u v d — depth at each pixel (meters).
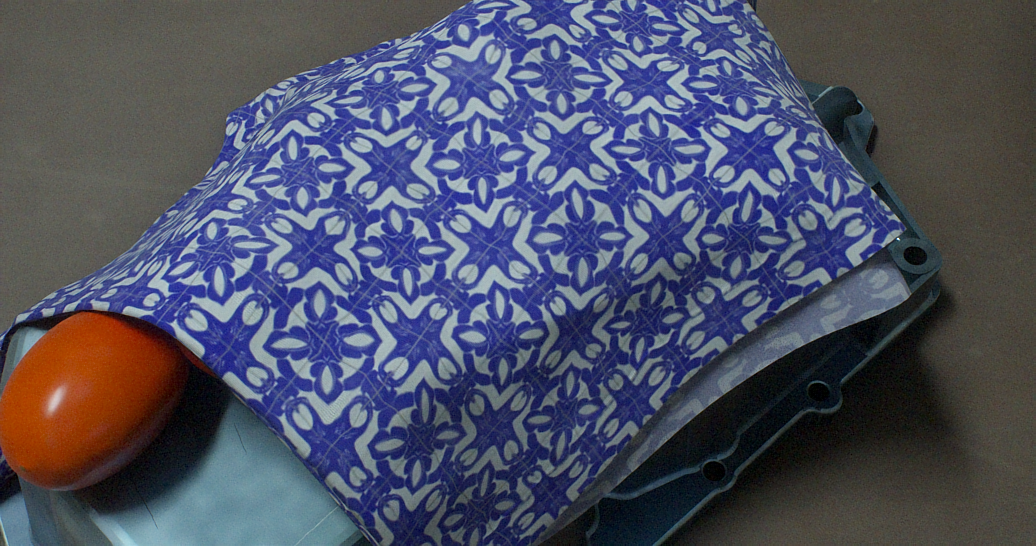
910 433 0.679
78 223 0.737
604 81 0.552
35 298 0.712
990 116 0.786
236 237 0.500
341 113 0.540
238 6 0.821
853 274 0.554
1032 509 0.659
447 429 0.506
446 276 0.516
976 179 0.762
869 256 0.547
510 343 0.516
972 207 0.752
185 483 0.526
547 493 0.550
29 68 0.793
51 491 0.530
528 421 0.530
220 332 0.483
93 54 0.799
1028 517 0.657
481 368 0.510
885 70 0.803
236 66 0.796
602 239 0.525
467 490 0.522
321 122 0.537
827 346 0.680
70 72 0.792
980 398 0.690
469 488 0.522
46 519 0.588
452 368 0.503
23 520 0.635
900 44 0.814
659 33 0.573
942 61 0.807
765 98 0.559
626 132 0.540
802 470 0.668
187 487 0.525
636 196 0.529
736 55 0.577
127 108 0.779
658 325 0.551
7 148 0.763
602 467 0.562
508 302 0.517
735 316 0.559
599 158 0.532
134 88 0.786
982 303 0.720
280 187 0.519
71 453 0.484
